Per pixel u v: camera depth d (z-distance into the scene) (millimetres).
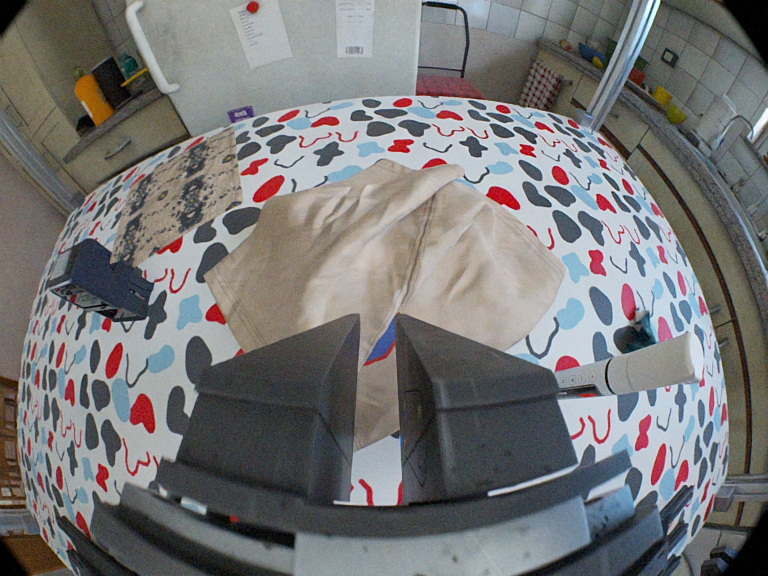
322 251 181
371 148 313
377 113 363
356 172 291
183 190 304
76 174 513
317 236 195
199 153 350
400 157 303
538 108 775
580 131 380
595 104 342
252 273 229
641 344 173
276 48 327
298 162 307
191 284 230
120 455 141
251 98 422
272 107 457
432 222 199
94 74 223
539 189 279
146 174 351
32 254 453
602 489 122
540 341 194
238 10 227
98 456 133
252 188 289
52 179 253
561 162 312
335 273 166
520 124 361
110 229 290
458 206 202
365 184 217
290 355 52
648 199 291
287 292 180
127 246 264
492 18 563
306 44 332
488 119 361
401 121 348
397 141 320
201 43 264
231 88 385
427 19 612
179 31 217
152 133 456
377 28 315
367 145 317
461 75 786
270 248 226
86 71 272
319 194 203
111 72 263
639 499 101
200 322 211
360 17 290
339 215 198
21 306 378
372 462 160
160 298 224
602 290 213
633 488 111
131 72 428
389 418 161
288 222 205
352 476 155
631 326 191
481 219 221
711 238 224
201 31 239
